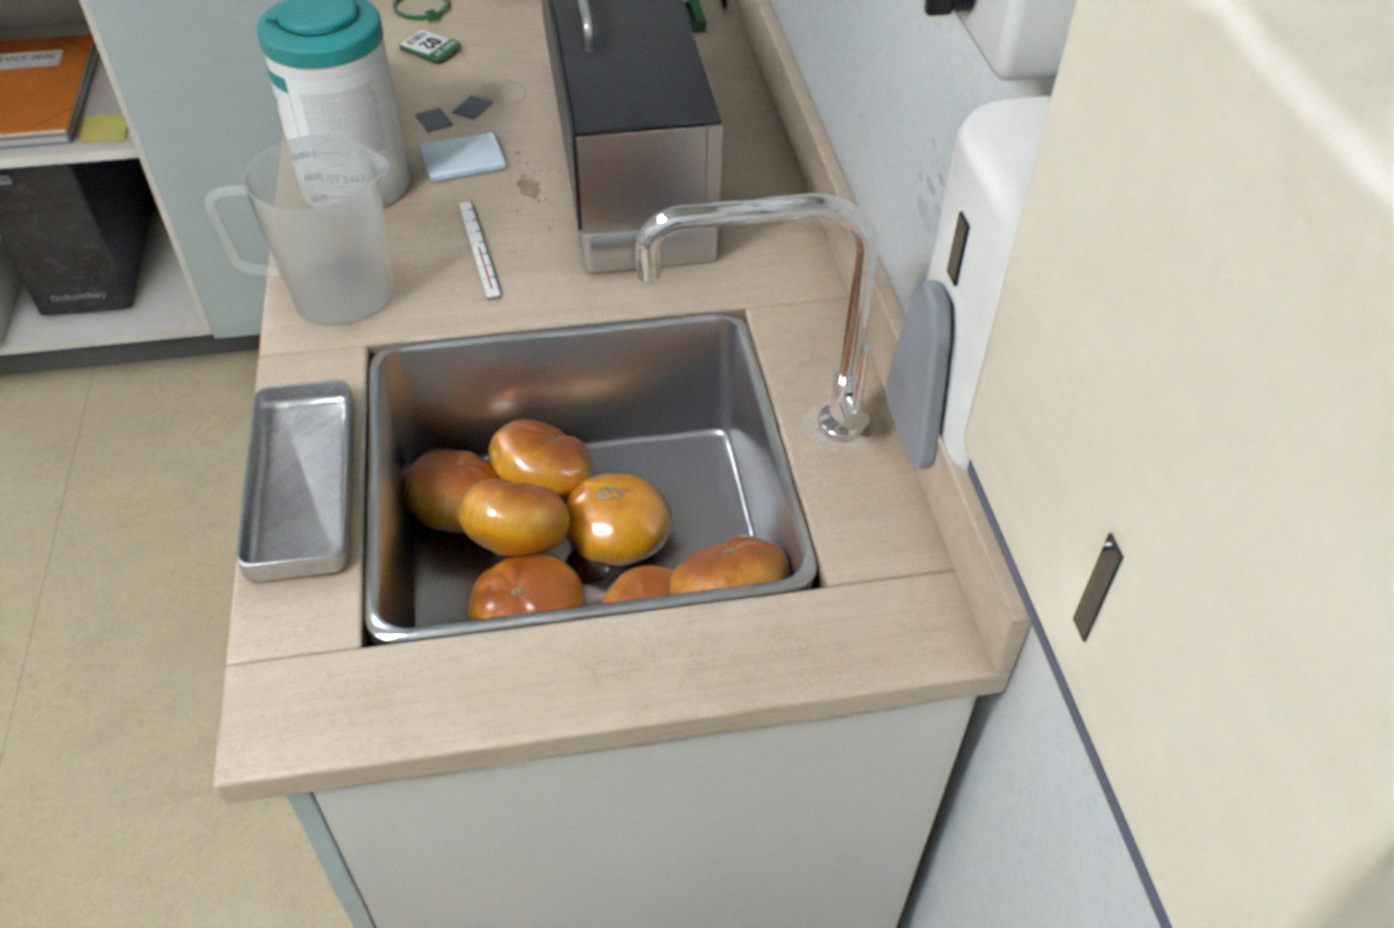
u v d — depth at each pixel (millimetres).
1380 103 306
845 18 1148
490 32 1529
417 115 1397
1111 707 462
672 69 1162
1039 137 616
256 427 1040
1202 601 387
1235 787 380
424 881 1009
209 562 2084
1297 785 347
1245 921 384
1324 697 330
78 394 2352
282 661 902
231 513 2158
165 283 2412
